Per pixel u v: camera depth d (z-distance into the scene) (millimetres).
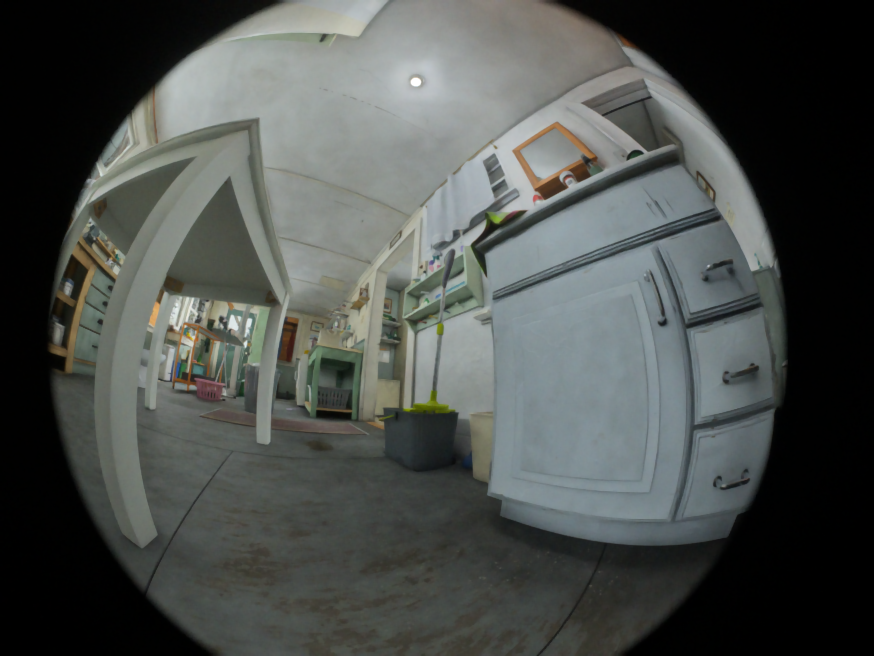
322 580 173
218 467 426
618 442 204
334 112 902
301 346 5091
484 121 996
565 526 277
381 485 651
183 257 556
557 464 283
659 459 135
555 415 314
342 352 2572
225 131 166
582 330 297
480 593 165
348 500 502
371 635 80
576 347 303
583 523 247
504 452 388
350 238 2609
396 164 1522
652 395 174
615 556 128
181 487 217
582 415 271
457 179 1462
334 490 552
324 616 97
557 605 90
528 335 394
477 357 1118
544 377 349
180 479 242
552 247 364
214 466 418
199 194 180
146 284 126
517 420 380
